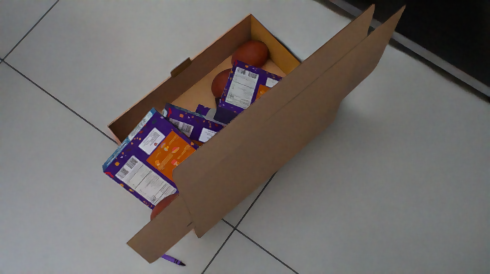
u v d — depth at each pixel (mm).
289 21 1256
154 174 976
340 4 1121
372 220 1114
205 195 892
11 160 1166
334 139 1168
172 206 805
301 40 1240
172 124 976
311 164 1152
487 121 1175
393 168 1147
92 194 1140
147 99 1108
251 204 1128
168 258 1090
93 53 1239
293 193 1134
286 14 1261
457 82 1203
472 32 1082
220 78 1153
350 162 1152
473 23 1088
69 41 1249
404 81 1206
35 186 1148
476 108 1184
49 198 1139
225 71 1159
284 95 788
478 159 1150
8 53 1243
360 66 981
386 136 1168
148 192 981
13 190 1146
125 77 1220
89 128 1185
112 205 1133
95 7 1275
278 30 1249
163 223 840
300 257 1094
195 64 1142
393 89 1201
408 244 1099
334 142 1166
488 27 1085
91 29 1258
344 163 1152
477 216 1113
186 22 1259
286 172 1148
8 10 1276
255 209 1125
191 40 1245
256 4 1270
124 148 953
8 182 1151
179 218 885
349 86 1039
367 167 1148
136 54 1237
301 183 1140
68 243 1110
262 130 839
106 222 1122
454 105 1187
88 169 1157
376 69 1216
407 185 1135
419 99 1192
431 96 1194
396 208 1121
